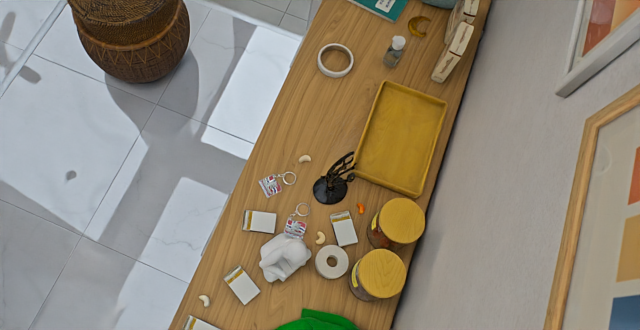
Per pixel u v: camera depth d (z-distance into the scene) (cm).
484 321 63.9
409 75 125.7
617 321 38.4
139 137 202.7
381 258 95.6
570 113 63.3
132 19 168.7
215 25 223.9
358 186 114.4
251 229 108.3
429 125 120.1
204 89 211.9
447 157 118.9
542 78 77.9
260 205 111.8
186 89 211.6
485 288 67.6
